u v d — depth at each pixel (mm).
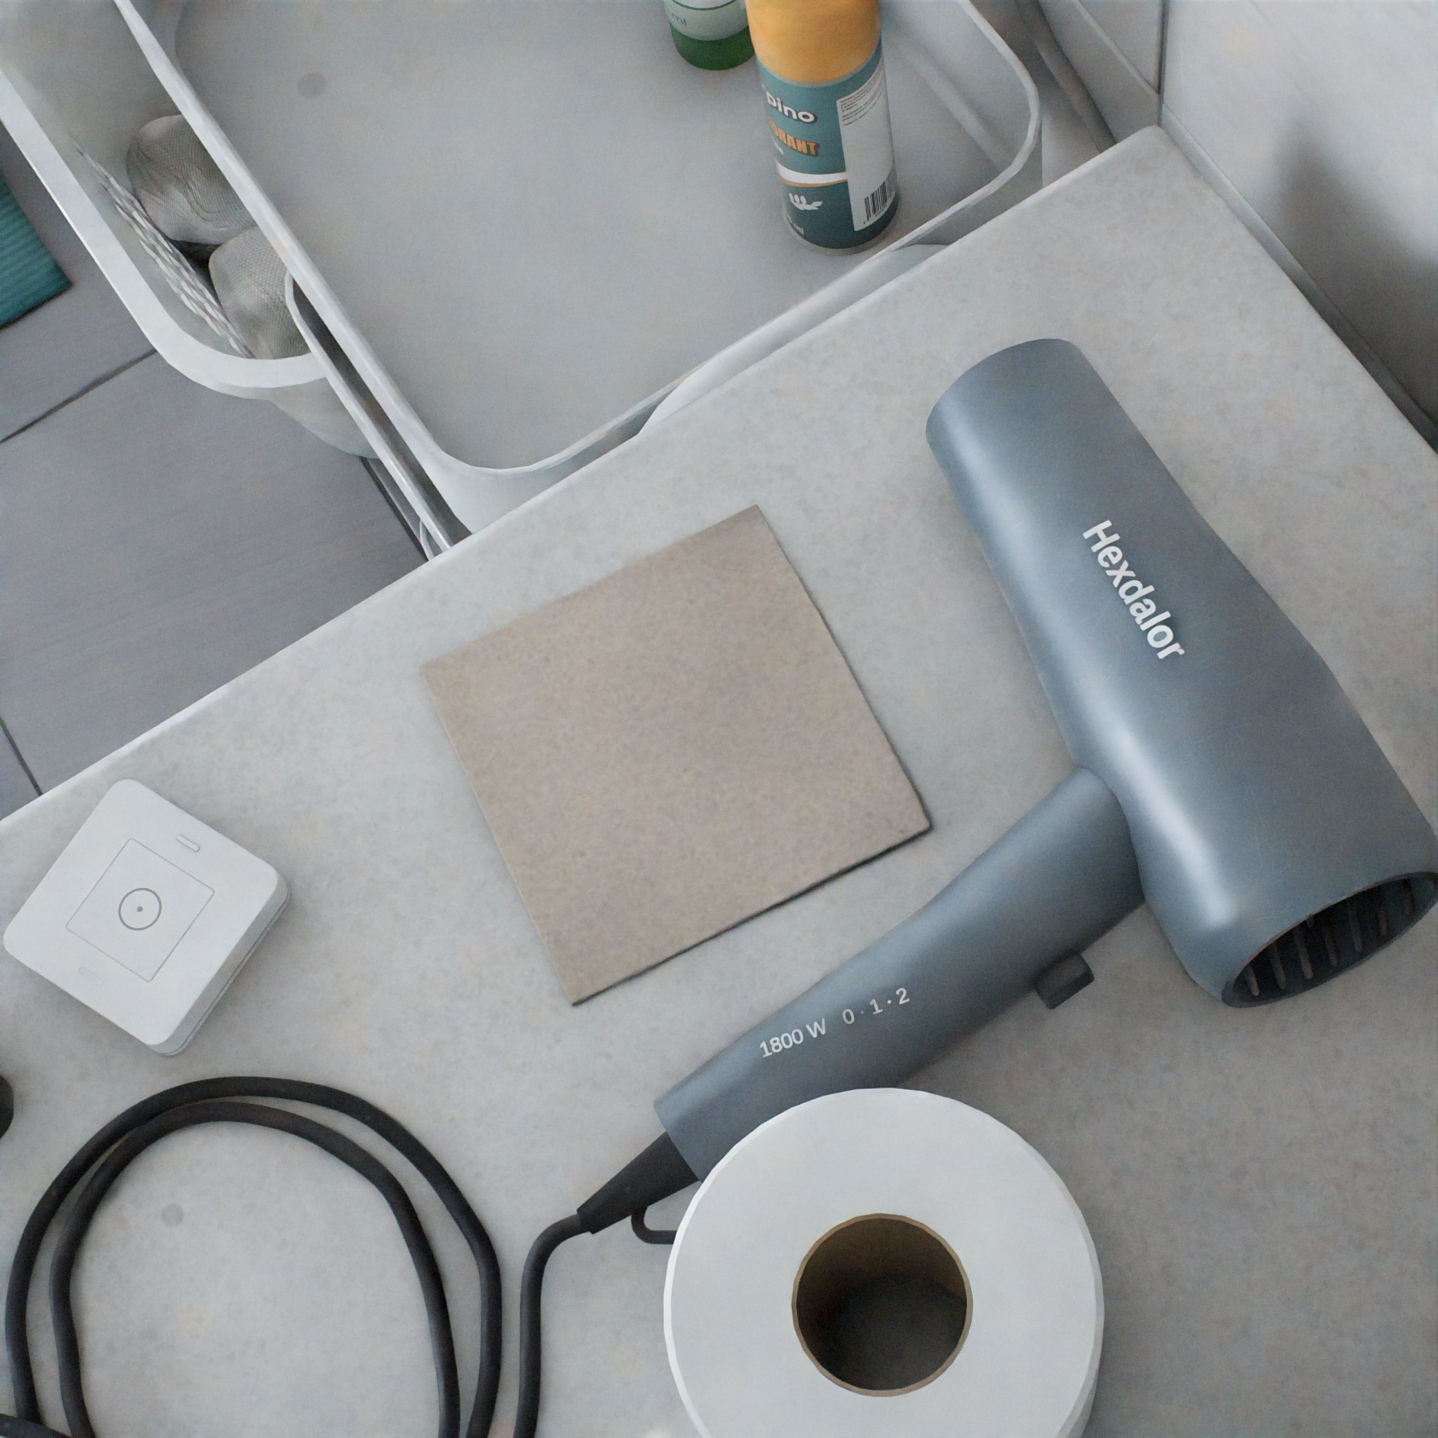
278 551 1795
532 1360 734
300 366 1555
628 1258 747
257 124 1104
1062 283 841
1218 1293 725
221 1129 774
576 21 1104
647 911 780
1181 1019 753
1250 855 688
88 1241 766
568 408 1039
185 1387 748
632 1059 767
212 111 1108
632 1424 730
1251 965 738
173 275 1740
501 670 813
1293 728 700
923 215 1052
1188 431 818
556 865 788
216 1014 787
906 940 726
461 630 822
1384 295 882
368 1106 766
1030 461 757
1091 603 732
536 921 782
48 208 1915
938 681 798
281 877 790
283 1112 768
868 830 781
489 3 1112
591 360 1045
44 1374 754
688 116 1081
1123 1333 724
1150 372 826
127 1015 773
